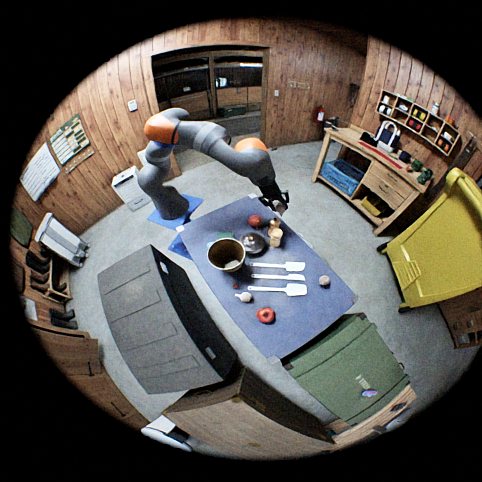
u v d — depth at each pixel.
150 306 0.633
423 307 1.111
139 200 1.652
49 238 0.617
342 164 1.861
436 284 0.722
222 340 0.927
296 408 0.561
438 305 1.067
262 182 0.581
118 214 1.702
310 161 2.380
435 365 0.566
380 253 1.460
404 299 1.105
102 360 0.634
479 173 0.366
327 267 0.768
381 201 1.684
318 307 0.660
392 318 1.101
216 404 0.343
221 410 0.321
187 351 0.532
